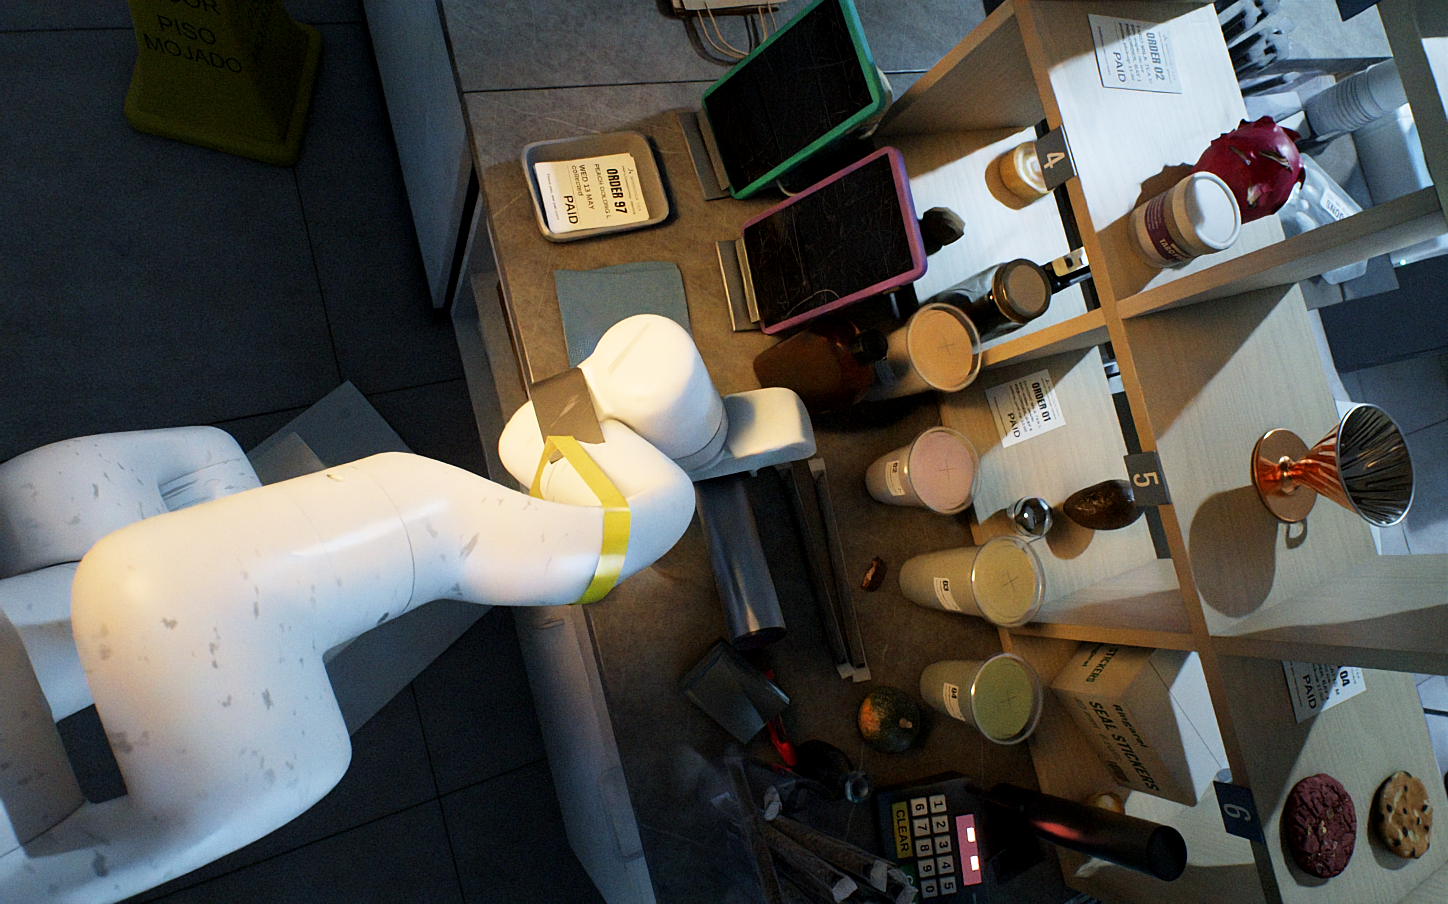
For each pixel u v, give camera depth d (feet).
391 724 5.191
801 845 2.591
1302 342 2.856
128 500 1.646
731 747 2.895
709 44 3.292
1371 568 2.710
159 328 5.039
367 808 5.070
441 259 4.543
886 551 3.244
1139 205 2.648
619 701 2.776
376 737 5.148
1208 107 2.856
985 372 3.482
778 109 2.922
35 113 4.958
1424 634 2.056
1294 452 2.730
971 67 2.993
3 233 4.809
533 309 2.867
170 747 1.026
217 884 4.727
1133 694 3.058
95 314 4.924
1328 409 2.855
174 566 1.052
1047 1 2.633
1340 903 2.528
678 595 2.907
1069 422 3.614
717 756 2.872
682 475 1.736
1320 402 2.844
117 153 5.092
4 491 1.537
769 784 2.926
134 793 1.056
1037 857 3.287
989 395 3.465
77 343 4.868
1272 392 2.756
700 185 3.161
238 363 5.173
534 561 1.455
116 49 5.174
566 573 1.498
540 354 2.853
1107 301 2.568
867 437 3.289
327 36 5.673
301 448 2.948
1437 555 2.657
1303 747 2.564
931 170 3.538
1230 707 2.472
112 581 1.030
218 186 5.279
